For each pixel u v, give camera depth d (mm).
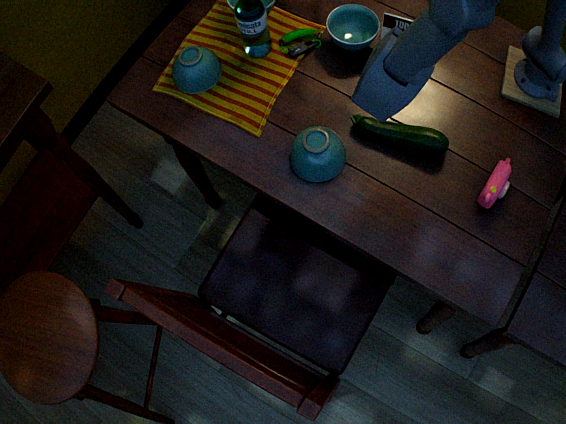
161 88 1153
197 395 1660
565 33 1634
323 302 1270
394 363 1645
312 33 1145
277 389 812
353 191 1036
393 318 1694
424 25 666
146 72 1174
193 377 1681
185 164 1497
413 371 1631
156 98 1147
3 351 1103
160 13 2075
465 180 1024
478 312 937
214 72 1122
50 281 1153
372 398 1614
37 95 1020
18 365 1090
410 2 1183
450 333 1660
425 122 1073
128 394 1675
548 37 881
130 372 1700
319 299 1273
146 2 1954
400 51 723
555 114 1043
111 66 1990
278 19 1190
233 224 1845
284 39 1169
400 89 762
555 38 872
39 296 1144
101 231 1879
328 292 1277
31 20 1463
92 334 1108
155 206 1892
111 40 1902
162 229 1861
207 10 1221
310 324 1255
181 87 1130
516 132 1050
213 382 1671
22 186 1633
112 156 1978
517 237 977
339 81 1121
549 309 924
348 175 1048
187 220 1864
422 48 691
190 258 1817
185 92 1140
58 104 1824
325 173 1025
